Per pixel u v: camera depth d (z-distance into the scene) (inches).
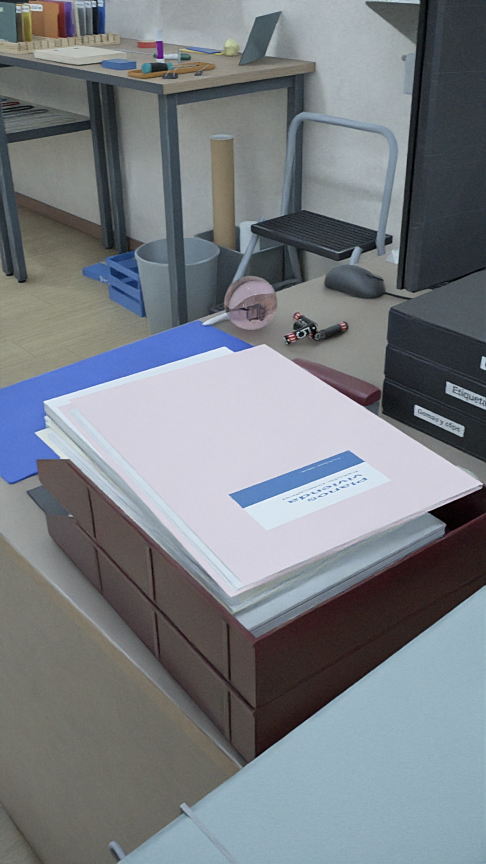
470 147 28.42
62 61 106.47
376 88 98.61
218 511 25.29
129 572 26.93
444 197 28.62
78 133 151.54
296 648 22.31
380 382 44.12
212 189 117.76
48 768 42.54
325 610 22.39
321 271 116.31
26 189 174.34
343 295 54.63
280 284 111.95
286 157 104.47
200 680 24.85
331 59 102.17
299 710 23.70
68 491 29.38
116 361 46.56
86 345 117.79
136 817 34.30
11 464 37.71
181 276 104.15
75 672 33.76
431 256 29.46
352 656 24.20
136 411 30.65
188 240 118.07
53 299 132.78
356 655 24.30
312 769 15.20
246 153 119.55
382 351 47.34
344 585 25.48
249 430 29.35
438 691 16.70
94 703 33.30
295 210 112.79
